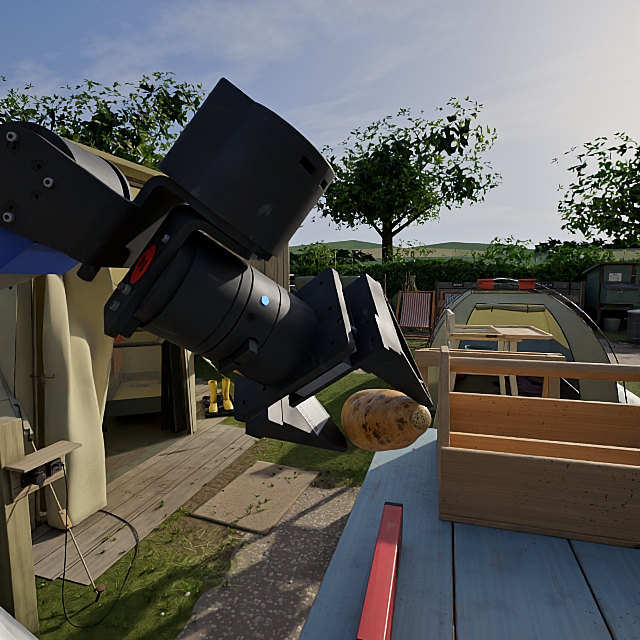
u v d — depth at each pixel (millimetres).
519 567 464
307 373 246
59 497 1740
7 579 1187
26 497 1220
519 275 9584
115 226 202
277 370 249
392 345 247
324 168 208
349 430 319
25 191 195
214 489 2113
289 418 303
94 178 193
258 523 1810
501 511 531
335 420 3120
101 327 1984
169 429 2937
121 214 200
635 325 6540
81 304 1901
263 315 231
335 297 261
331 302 261
